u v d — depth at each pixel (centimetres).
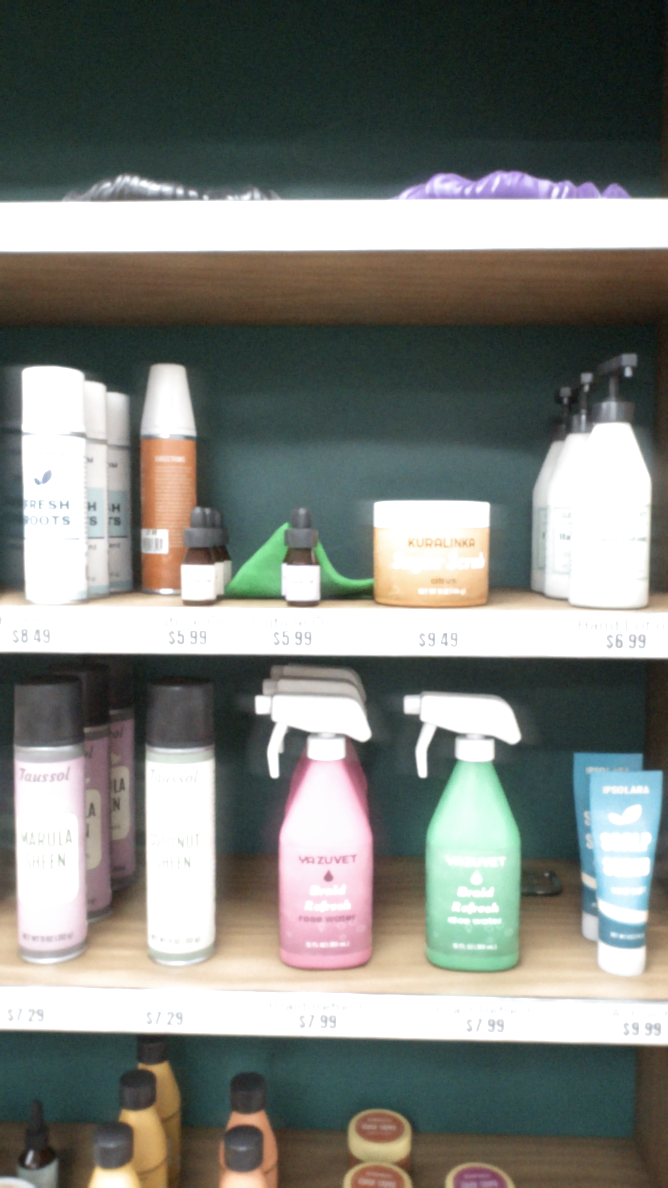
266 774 106.5
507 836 78.2
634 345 101.7
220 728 106.3
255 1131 83.3
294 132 101.3
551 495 85.9
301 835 78.3
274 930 86.8
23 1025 75.5
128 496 92.9
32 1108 95.1
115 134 102.0
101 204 70.7
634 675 104.2
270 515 104.4
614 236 69.6
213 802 80.9
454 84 100.4
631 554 75.5
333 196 101.7
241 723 106.2
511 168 100.8
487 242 69.9
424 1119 108.7
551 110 100.2
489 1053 107.9
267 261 77.4
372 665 105.2
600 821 78.9
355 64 100.6
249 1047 108.8
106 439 85.9
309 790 78.9
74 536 78.1
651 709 102.1
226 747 106.4
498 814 78.4
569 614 71.7
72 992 75.2
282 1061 108.8
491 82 100.2
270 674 96.1
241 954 81.9
